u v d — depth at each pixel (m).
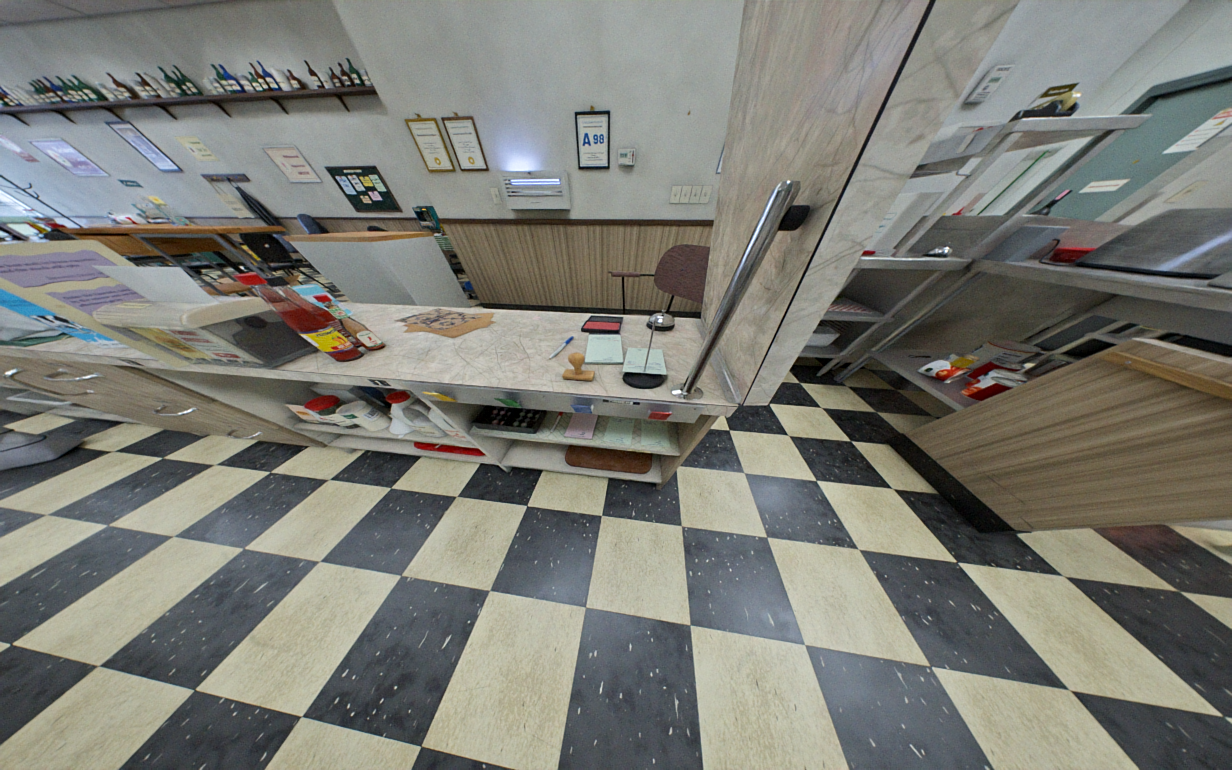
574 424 0.733
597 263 2.225
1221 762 0.484
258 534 0.824
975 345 1.350
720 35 1.209
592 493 0.951
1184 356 0.564
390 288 1.908
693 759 0.485
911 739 0.504
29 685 0.558
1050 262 0.913
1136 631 0.637
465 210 1.999
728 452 1.119
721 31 1.199
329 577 0.727
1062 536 0.827
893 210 1.027
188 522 0.856
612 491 0.958
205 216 4.407
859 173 0.160
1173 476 0.558
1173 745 0.499
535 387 0.437
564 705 0.538
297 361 0.512
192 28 2.651
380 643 0.615
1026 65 1.175
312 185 3.776
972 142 0.792
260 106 3.102
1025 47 1.138
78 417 1.252
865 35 0.144
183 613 0.660
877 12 0.136
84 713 0.527
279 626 0.640
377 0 1.246
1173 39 1.865
